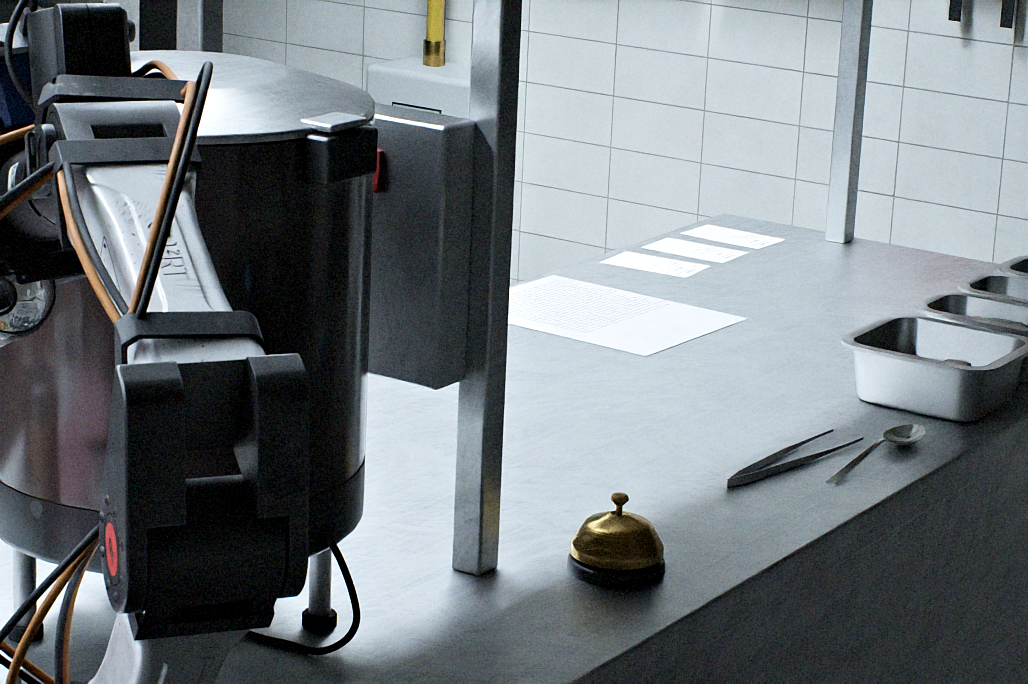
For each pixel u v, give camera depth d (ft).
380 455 7.997
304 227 5.923
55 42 4.688
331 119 5.910
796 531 7.492
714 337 9.477
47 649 6.421
